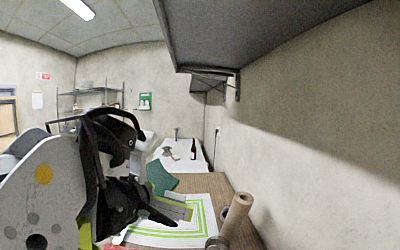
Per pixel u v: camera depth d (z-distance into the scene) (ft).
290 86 0.835
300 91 0.722
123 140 0.282
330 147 0.438
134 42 4.944
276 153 1.038
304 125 0.698
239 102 2.014
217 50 1.251
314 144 0.585
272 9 0.433
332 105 0.427
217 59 1.541
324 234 0.239
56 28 1.553
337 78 0.354
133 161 0.441
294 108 0.810
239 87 1.964
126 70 5.270
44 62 2.242
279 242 0.608
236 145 2.115
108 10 2.179
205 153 5.562
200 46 1.177
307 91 0.646
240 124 1.977
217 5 0.523
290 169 0.808
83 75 4.974
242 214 0.792
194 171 2.871
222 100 3.043
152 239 0.928
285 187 0.820
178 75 5.562
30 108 1.927
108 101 5.460
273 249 0.627
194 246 0.891
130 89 5.476
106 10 2.140
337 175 0.339
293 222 0.575
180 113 5.901
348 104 0.300
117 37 4.094
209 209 1.520
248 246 0.814
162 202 0.444
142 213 0.320
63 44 2.748
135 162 0.439
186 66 1.859
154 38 4.848
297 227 0.508
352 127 0.276
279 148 1.000
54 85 3.341
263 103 1.303
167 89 5.643
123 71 5.262
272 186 1.013
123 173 0.269
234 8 0.528
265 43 0.898
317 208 0.409
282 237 0.608
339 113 0.374
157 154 3.807
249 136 1.652
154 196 0.465
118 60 5.110
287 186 0.798
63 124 4.338
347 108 0.310
